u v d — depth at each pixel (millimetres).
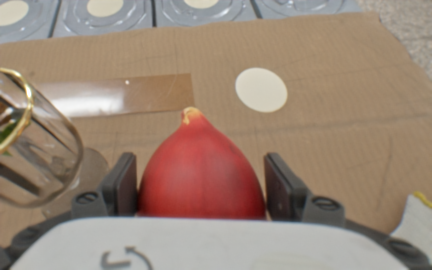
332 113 281
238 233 73
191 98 300
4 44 370
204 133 151
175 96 302
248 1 406
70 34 384
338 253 65
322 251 65
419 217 208
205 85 312
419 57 1444
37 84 324
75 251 68
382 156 252
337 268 59
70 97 309
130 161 140
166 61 337
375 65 314
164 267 60
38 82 327
